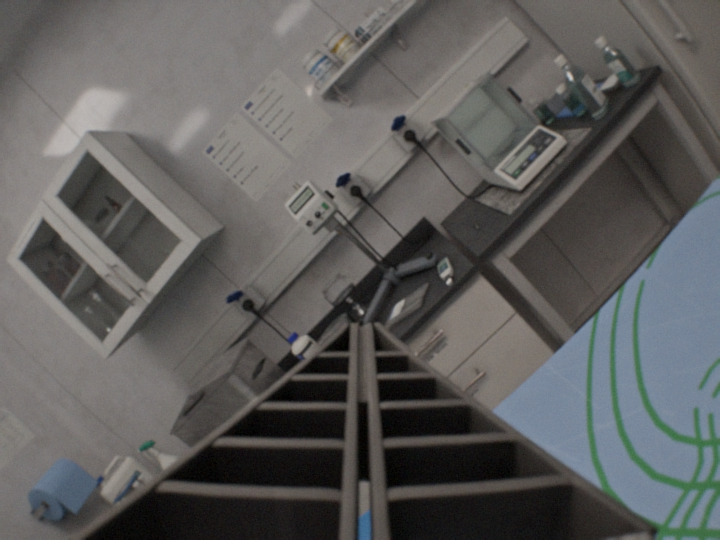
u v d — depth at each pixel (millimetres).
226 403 1487
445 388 93
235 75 1699
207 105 1727
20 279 1905
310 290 1911
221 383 1473
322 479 73
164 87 1707
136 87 1704
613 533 51
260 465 73
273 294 1858
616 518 50
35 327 1964
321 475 73
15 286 1914
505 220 1261
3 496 1507
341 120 1744
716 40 1030
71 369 2015
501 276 1801
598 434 575
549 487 58
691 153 1205
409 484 73
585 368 696
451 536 61
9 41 1567
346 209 1775
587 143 1161
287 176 1798
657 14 1021
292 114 1737
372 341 118
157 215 1525
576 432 613
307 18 1645
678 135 1199
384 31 1496
